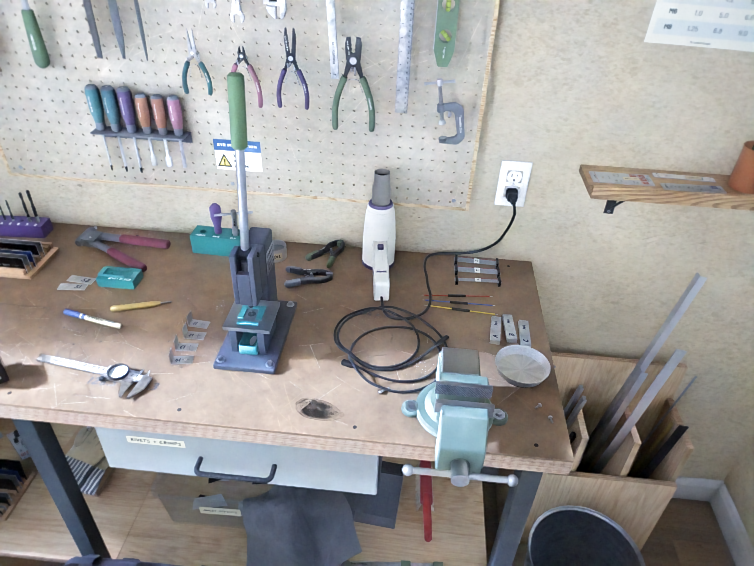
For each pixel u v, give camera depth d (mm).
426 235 1451
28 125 1350
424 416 1014
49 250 1393
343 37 1167
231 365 1103
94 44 1196
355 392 1075
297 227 1474
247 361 1113
